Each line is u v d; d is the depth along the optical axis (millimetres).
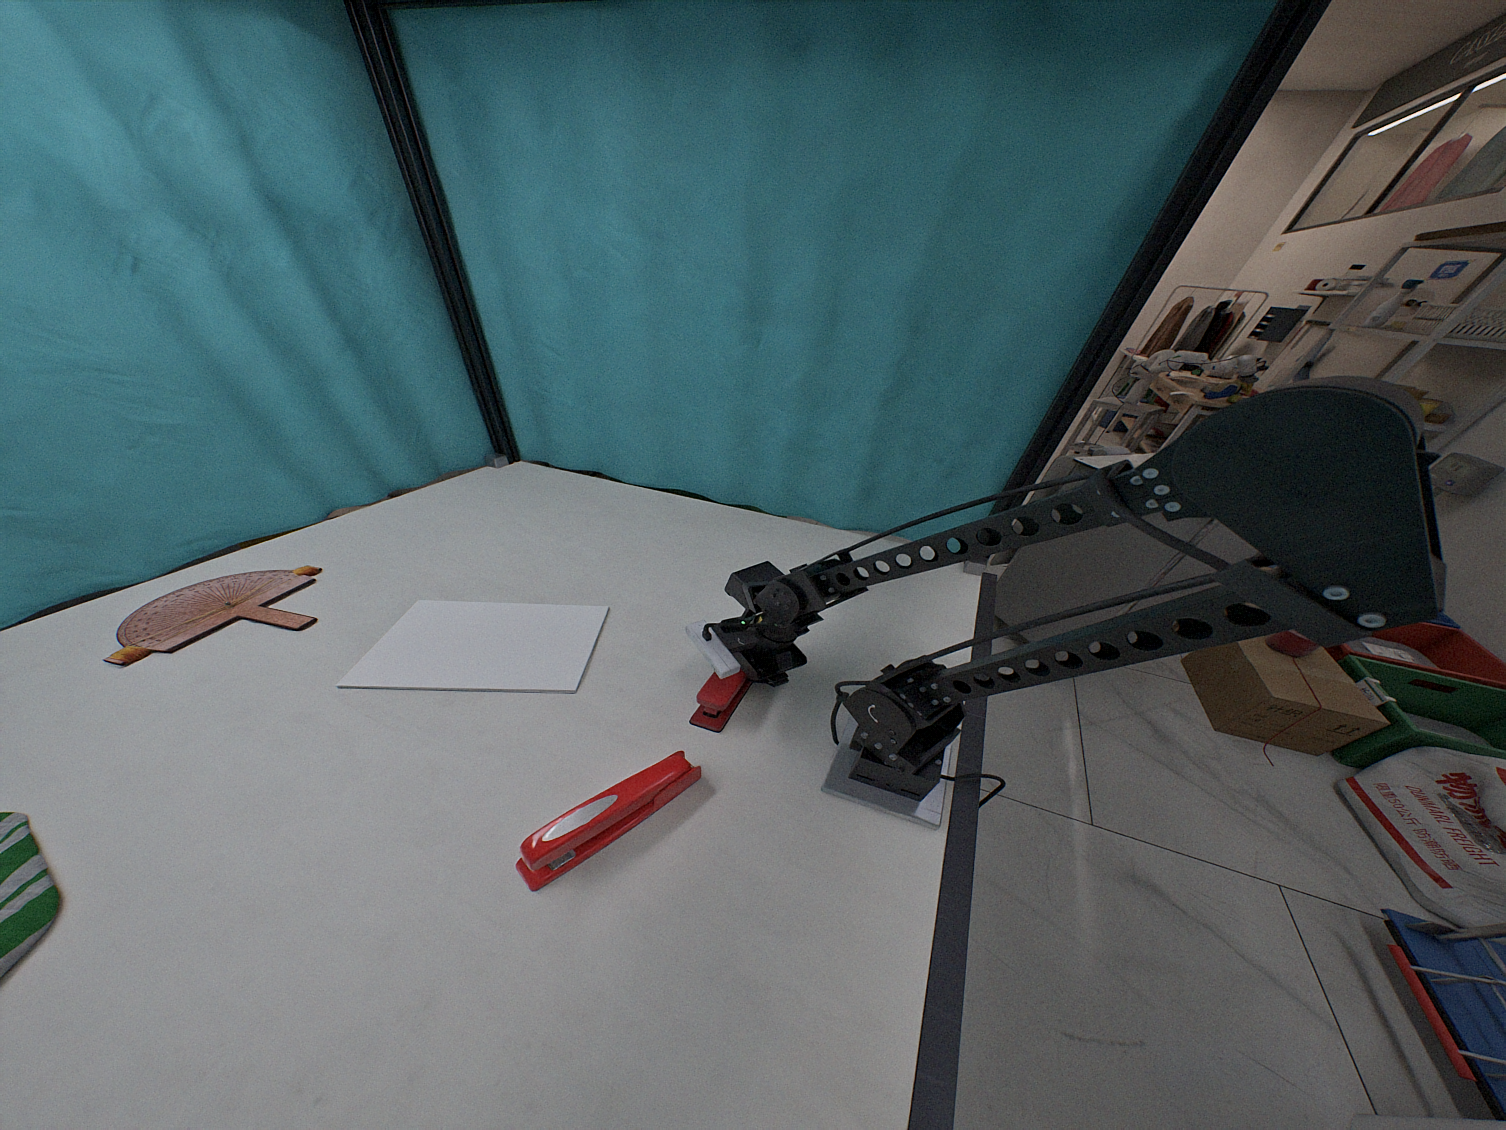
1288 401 195
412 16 779
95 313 663
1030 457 864
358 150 843
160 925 421
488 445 1305
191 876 453
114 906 430
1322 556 208
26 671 635
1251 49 527
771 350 952
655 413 1130
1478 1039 885
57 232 616
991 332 811
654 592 887
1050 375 808
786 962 432
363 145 848
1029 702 1636
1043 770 1410
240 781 533
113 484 749
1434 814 1230
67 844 468
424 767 563
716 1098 359
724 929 450
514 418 1283
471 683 665
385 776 551
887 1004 413
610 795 492
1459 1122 730
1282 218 4751
